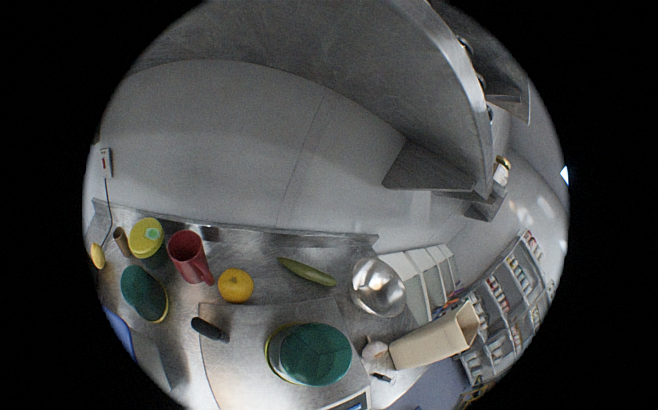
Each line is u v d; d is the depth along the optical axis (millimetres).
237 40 62
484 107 53
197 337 138
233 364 102
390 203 524
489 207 486
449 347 137
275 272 357
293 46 82
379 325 327
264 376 106
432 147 250
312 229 474
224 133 219
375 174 411
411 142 346
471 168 165
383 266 447
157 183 197
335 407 88
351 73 119
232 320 160
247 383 84
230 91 172
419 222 737
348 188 413
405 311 393
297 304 235
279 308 215
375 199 481
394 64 65
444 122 108
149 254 141
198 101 154
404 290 373
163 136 152
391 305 361
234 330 149
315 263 438
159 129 137
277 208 378
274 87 199
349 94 215
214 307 160
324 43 68
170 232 256
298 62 127
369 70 94
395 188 391
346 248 551
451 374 526
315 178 359
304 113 251
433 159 290
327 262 460
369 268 452
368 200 473
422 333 215
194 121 174
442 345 154
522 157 627
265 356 125
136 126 87
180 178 226
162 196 221
